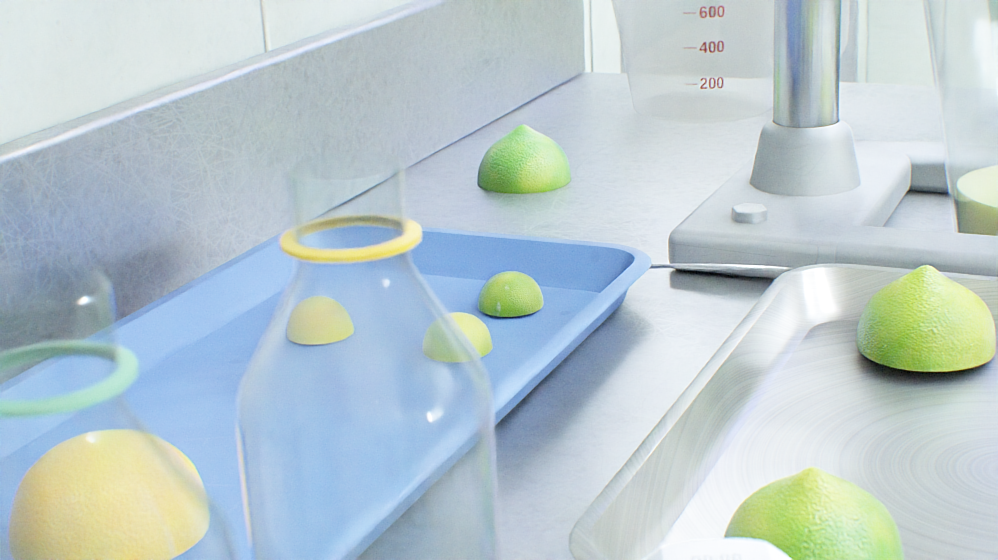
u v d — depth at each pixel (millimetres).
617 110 1121
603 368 658
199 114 777
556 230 849
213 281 730
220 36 839
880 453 565
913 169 878
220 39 840
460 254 777
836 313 698
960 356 623
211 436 605
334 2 945
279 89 843
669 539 512
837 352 659
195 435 606
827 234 747
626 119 1092
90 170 704
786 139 811
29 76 706
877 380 629
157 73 792
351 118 917
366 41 925
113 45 758
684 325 702
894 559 461
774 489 472
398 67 965
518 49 1131
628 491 505
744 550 378
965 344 623
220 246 804
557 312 719
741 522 471
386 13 961
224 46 844
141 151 737
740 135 1032
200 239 788
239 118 810
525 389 621
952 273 685
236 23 852
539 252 759
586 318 654
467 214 887
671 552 379
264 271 766
